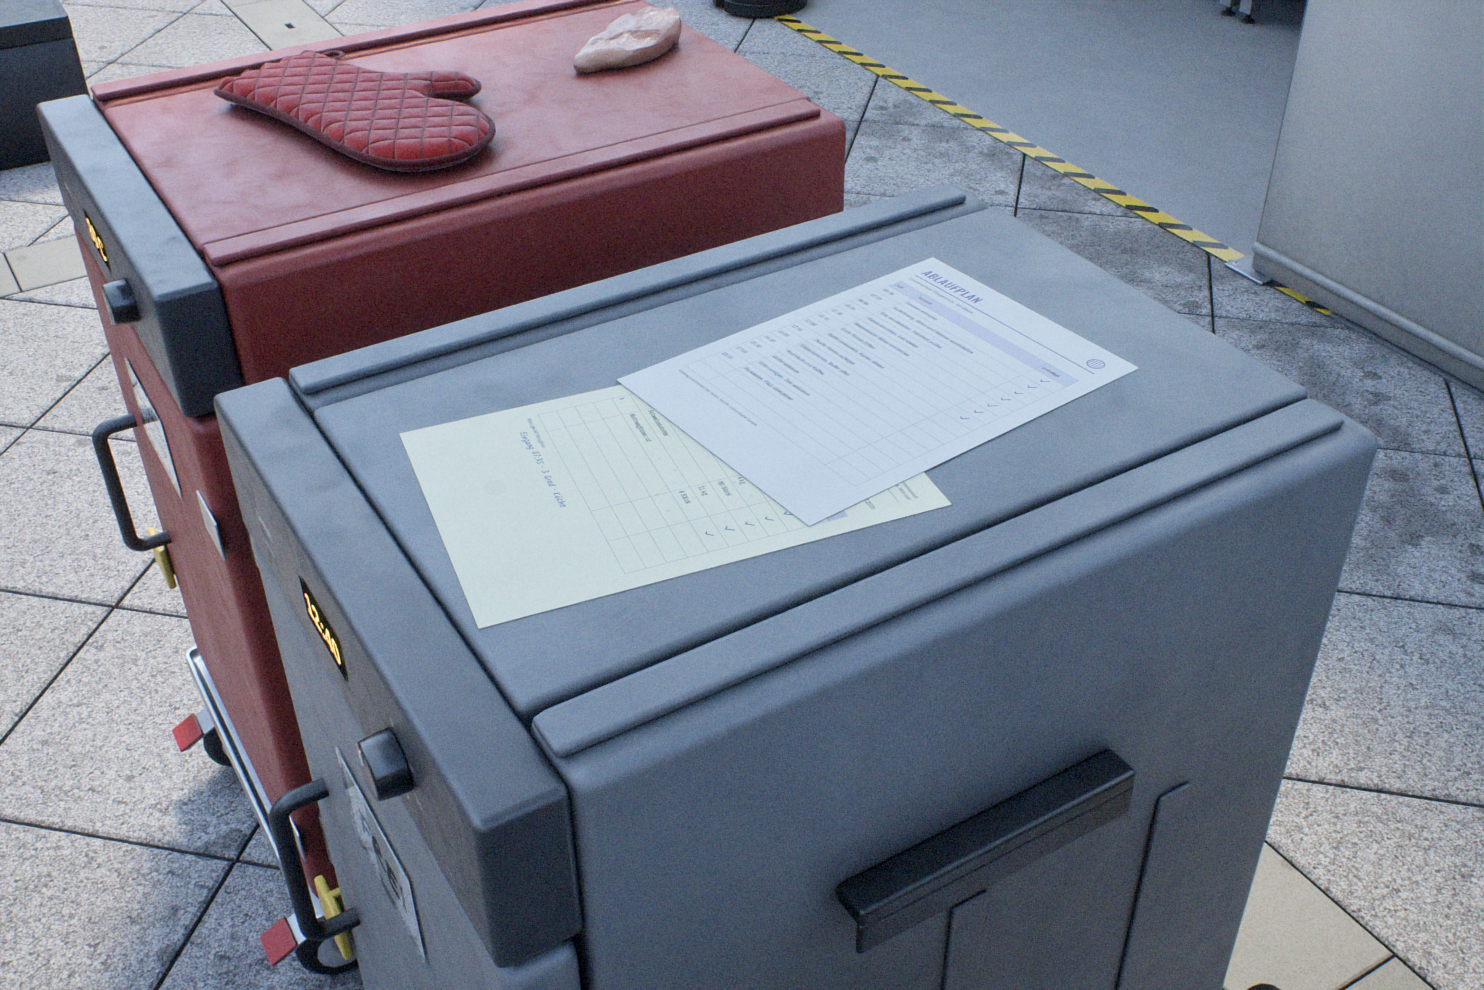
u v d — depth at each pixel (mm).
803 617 843
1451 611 2208
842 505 937
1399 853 1848
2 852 1864
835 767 861
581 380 1059
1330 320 2892
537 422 1015
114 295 1262
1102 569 903
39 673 2123
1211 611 995
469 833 749
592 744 774
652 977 871
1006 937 1076
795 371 1064
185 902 1801
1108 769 996
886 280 1171
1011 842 953
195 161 1361
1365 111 2690
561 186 1315
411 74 1454
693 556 898
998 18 4251
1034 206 3296
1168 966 1254
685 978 889
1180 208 3274
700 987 902
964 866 937
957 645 863
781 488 951
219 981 1711
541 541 911
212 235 1243
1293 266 2930
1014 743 949
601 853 790
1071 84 3851
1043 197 3330
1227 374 1059
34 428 2631
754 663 813
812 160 1431
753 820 845
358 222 1243
